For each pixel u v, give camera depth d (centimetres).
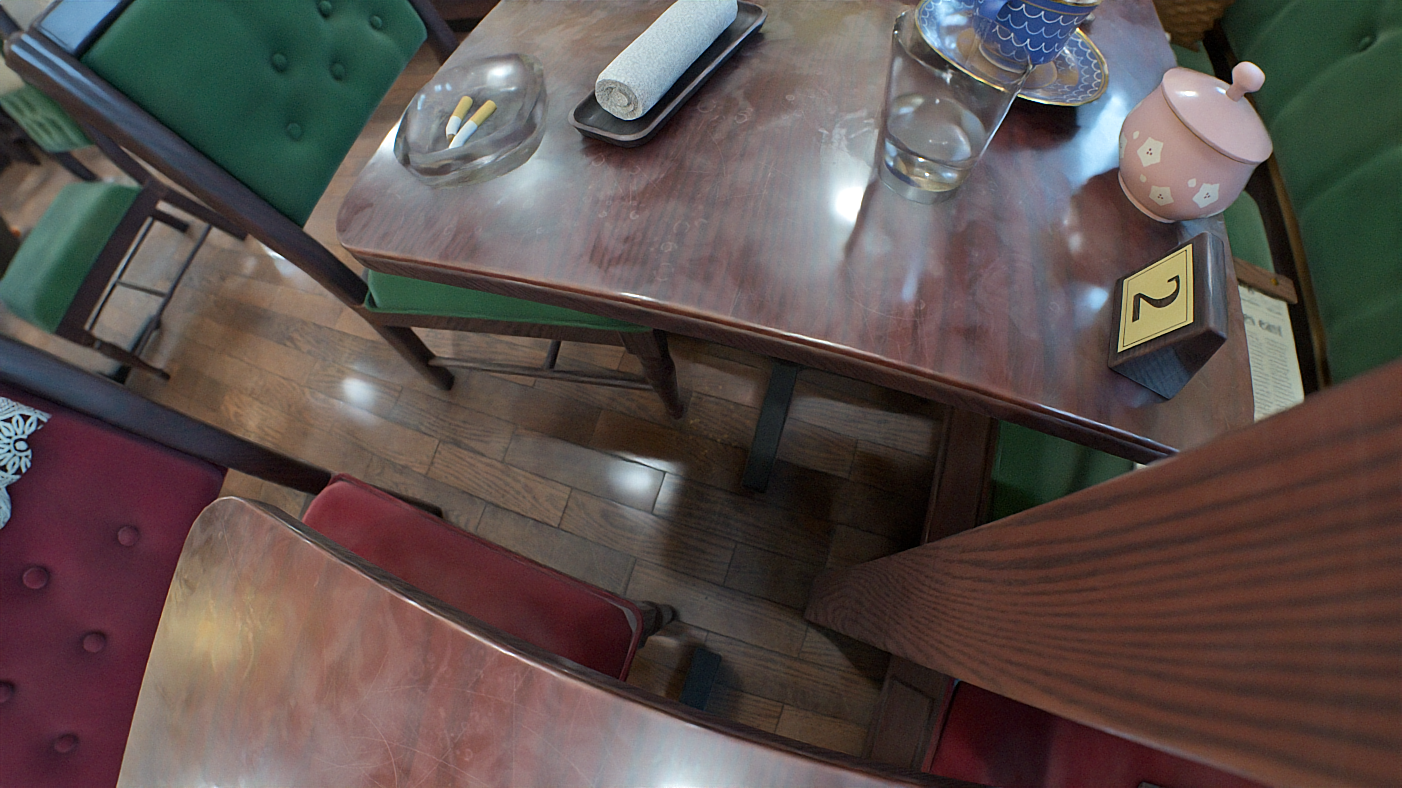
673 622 80.7
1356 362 35.4
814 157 26.8
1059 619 13.1
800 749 19.3
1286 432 6.7
